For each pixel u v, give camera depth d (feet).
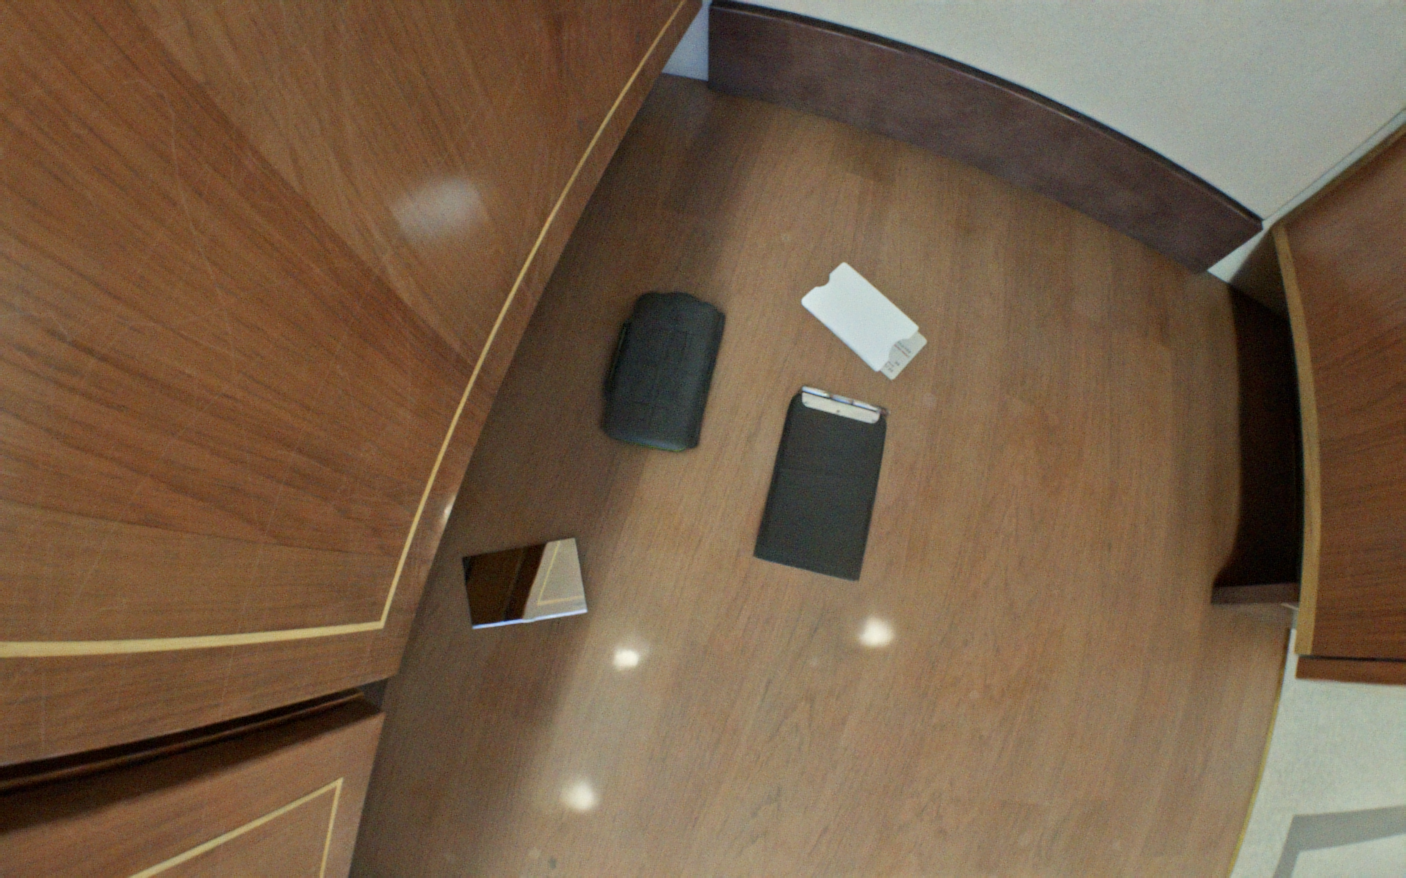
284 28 0.318
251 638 0.498
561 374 1.437
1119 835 1.081
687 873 1.106
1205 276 1.561
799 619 1.276
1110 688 1.205
